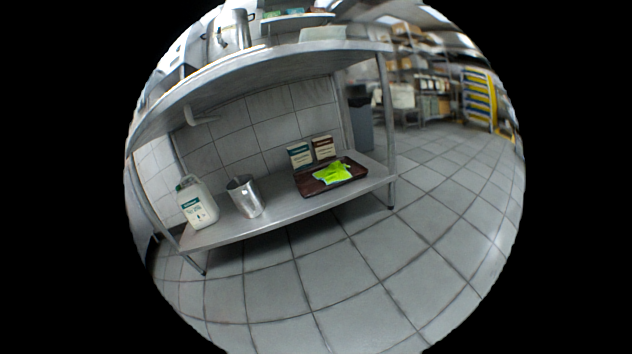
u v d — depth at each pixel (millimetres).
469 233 535
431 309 327
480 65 1861
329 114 1096
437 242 587
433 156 1296
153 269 496
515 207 397
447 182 931
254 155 1030
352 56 533
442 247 552
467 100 1741
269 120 973
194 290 504
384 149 1648
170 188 841
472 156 1119
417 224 725
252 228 616
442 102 2128
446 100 2146
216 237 588
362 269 598
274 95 916
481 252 405
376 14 2567
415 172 1143
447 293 351
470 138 1489
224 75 340
